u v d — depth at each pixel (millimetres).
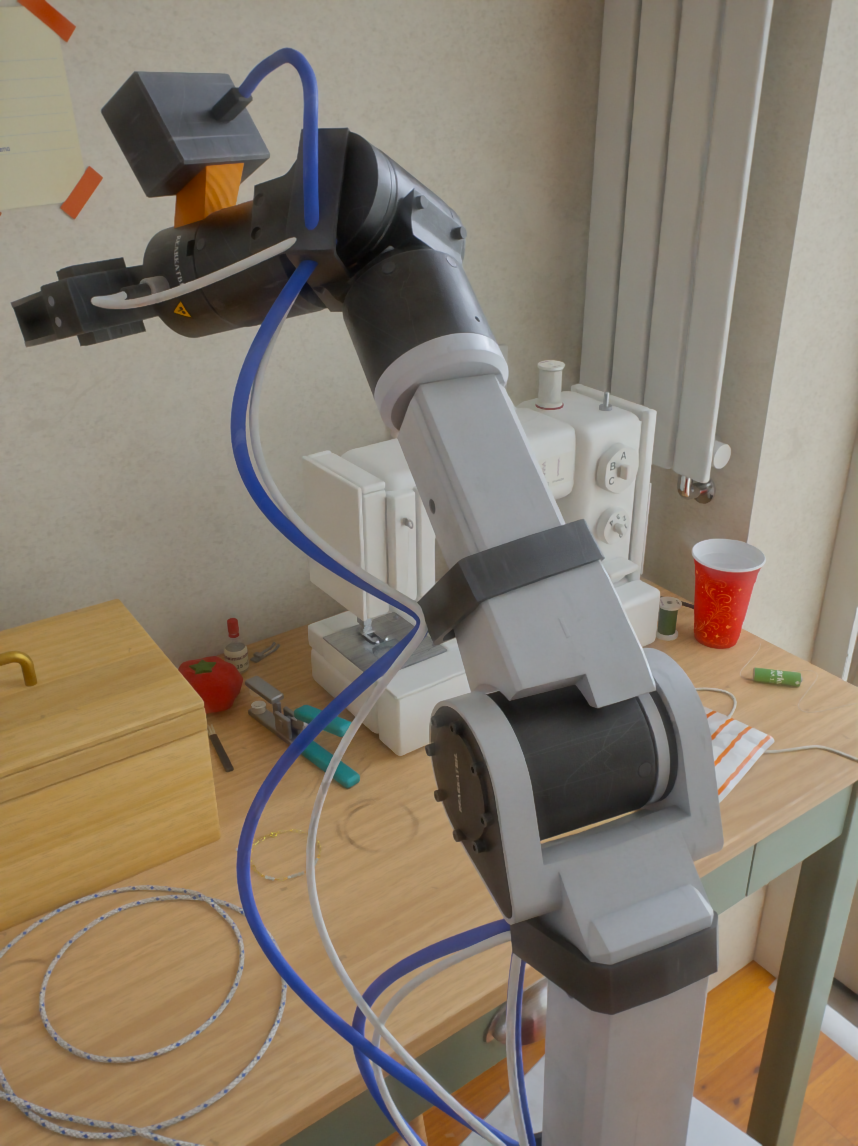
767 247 1109
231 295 500
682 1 1112
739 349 1175
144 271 523
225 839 908
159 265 517
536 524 401
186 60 919
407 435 430
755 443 1193
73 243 921
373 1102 775
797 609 1375
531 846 362
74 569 1039
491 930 406
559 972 372
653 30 1078
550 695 383
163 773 845
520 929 386
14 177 872
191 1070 708
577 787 370
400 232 443
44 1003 758
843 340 1201
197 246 501
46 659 896
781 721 1056
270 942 484
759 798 951
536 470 414
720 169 1057
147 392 1013
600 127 1171
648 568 1397
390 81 1040
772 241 1102
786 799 949
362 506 913
